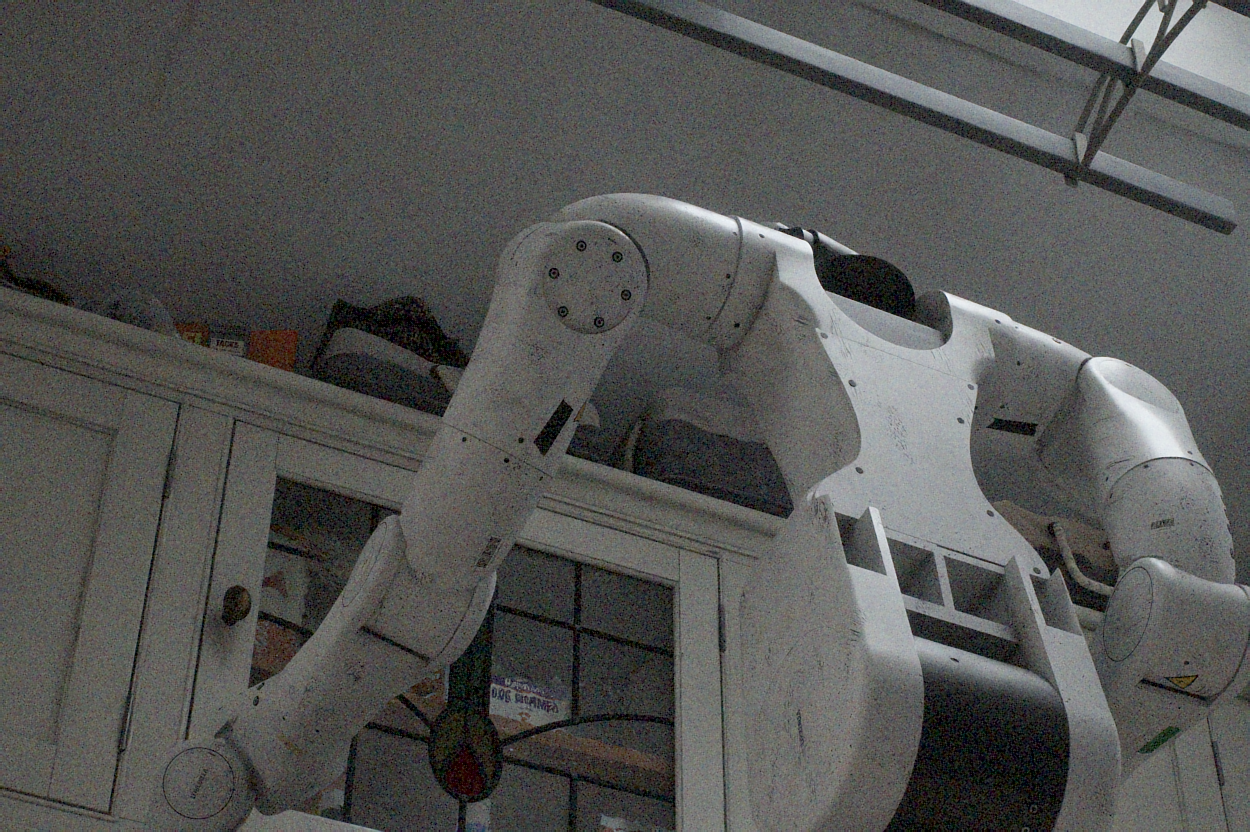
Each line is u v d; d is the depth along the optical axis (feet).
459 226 8.954
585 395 5.592
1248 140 9.371
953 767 4.632
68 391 7.870
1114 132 9.282
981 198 9.299
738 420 9.095
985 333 5.948
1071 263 9.501
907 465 5.358
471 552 5.523
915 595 5.179
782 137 9.035
